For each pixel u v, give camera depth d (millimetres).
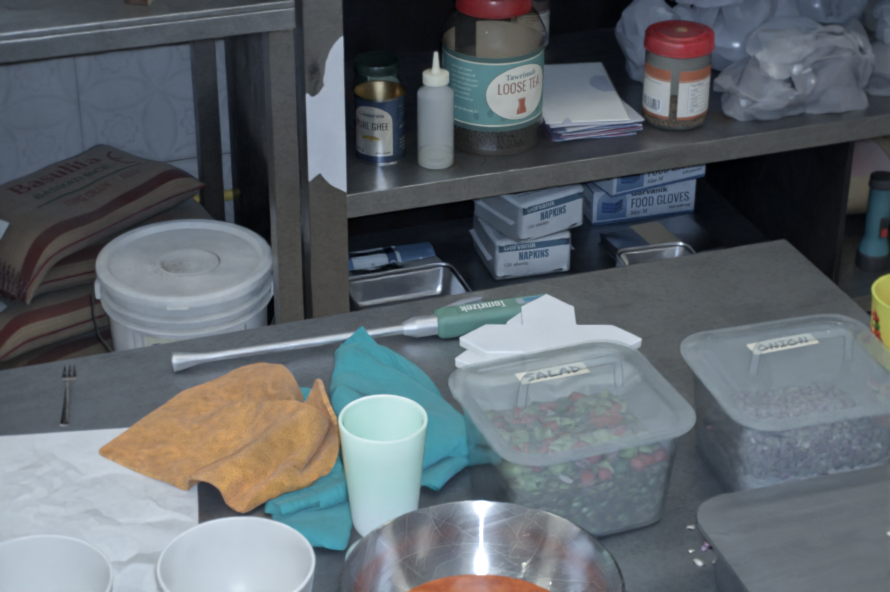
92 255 3270
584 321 1903
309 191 3045
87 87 3477
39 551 1458
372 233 3781
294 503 1599
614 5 3731
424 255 3591
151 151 3578
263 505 1623
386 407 1518
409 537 1473
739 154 3316
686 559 1560
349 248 3724
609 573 1421
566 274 3634
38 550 1457
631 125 3292
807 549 1456
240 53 3376
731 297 1948
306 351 1849
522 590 1474
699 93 3292
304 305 3216
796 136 3340
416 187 3126
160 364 1826
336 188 3058
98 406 1760
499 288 1962
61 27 2734
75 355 3292
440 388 1790
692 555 1564
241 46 3359
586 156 3224
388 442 1456
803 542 1464
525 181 3192
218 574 1484
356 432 1516
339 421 1481
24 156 3454
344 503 1618
